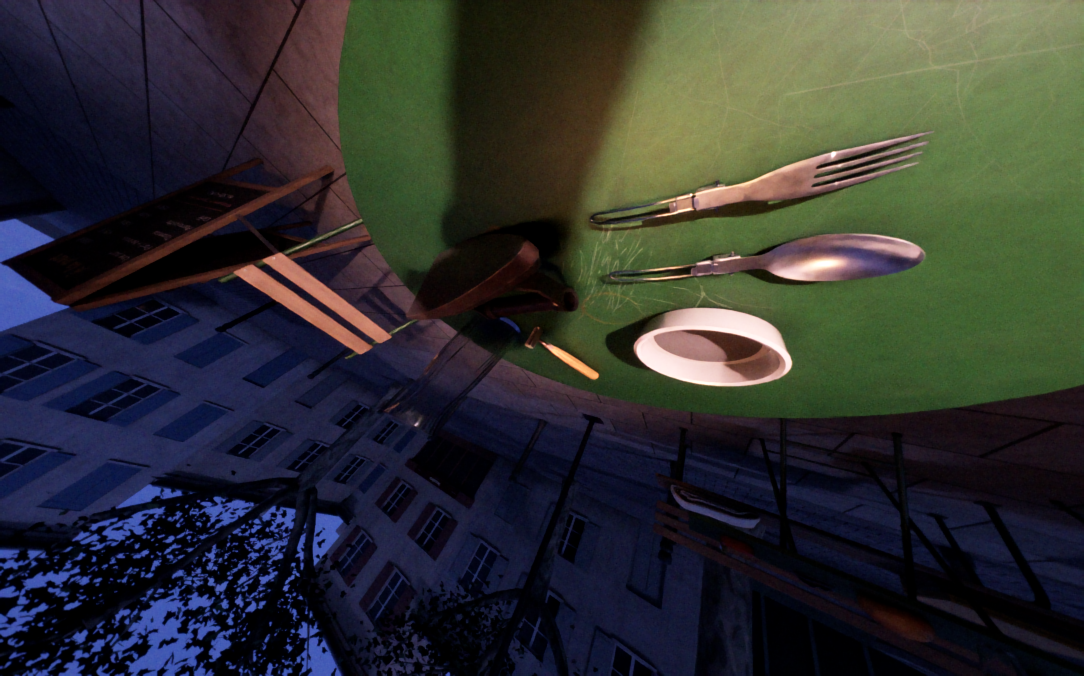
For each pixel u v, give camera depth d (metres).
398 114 0.196
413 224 0.293
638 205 0.177
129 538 4.251
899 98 0.104
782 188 0.131
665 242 0.190
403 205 0.275
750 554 1.002
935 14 0.088
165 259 1.118
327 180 1.305
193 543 4.068
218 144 1.449
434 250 0.317
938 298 0.150
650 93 0.132
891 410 0.227
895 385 0.206
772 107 0.119
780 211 0.148
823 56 0.103
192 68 1.083
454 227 0.270
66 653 2.967
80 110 1.811
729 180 0.146
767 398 0.282
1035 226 0.115
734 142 0.133
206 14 0.867
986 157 0.106
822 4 0.095
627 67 0.128
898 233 0.135
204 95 1.181
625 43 0.122
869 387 0.217
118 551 3.996
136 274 0.990
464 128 0.184
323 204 1.495
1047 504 1.061
